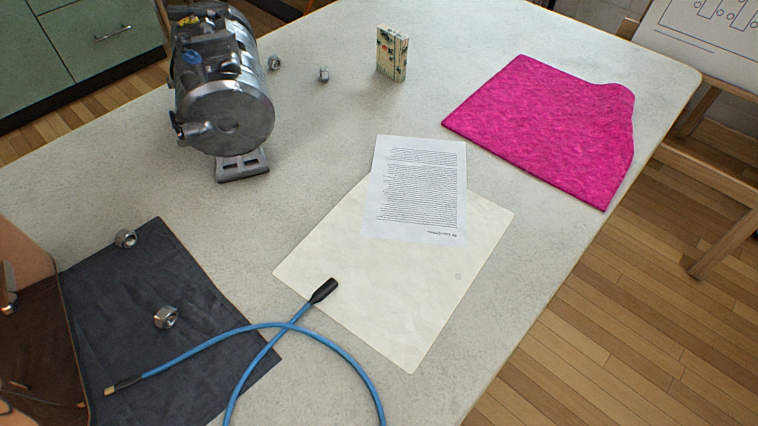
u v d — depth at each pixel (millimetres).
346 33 909
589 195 621
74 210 601
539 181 644
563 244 572
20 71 1643
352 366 468
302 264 549
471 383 457
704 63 1087
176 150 680
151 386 450
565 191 629
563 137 701
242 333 489
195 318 500
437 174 649
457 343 485
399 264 550
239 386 447
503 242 573
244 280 534
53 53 1697
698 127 1760
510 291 527
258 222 591
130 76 2051
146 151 678
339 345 483
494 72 823
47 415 349
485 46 881
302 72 817
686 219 1523
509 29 927
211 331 490
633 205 1563
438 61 844
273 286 529
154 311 505
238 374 460
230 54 546
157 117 731
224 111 556
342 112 742
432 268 547
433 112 744
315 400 445
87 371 458
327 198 619
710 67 1081
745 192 1172
